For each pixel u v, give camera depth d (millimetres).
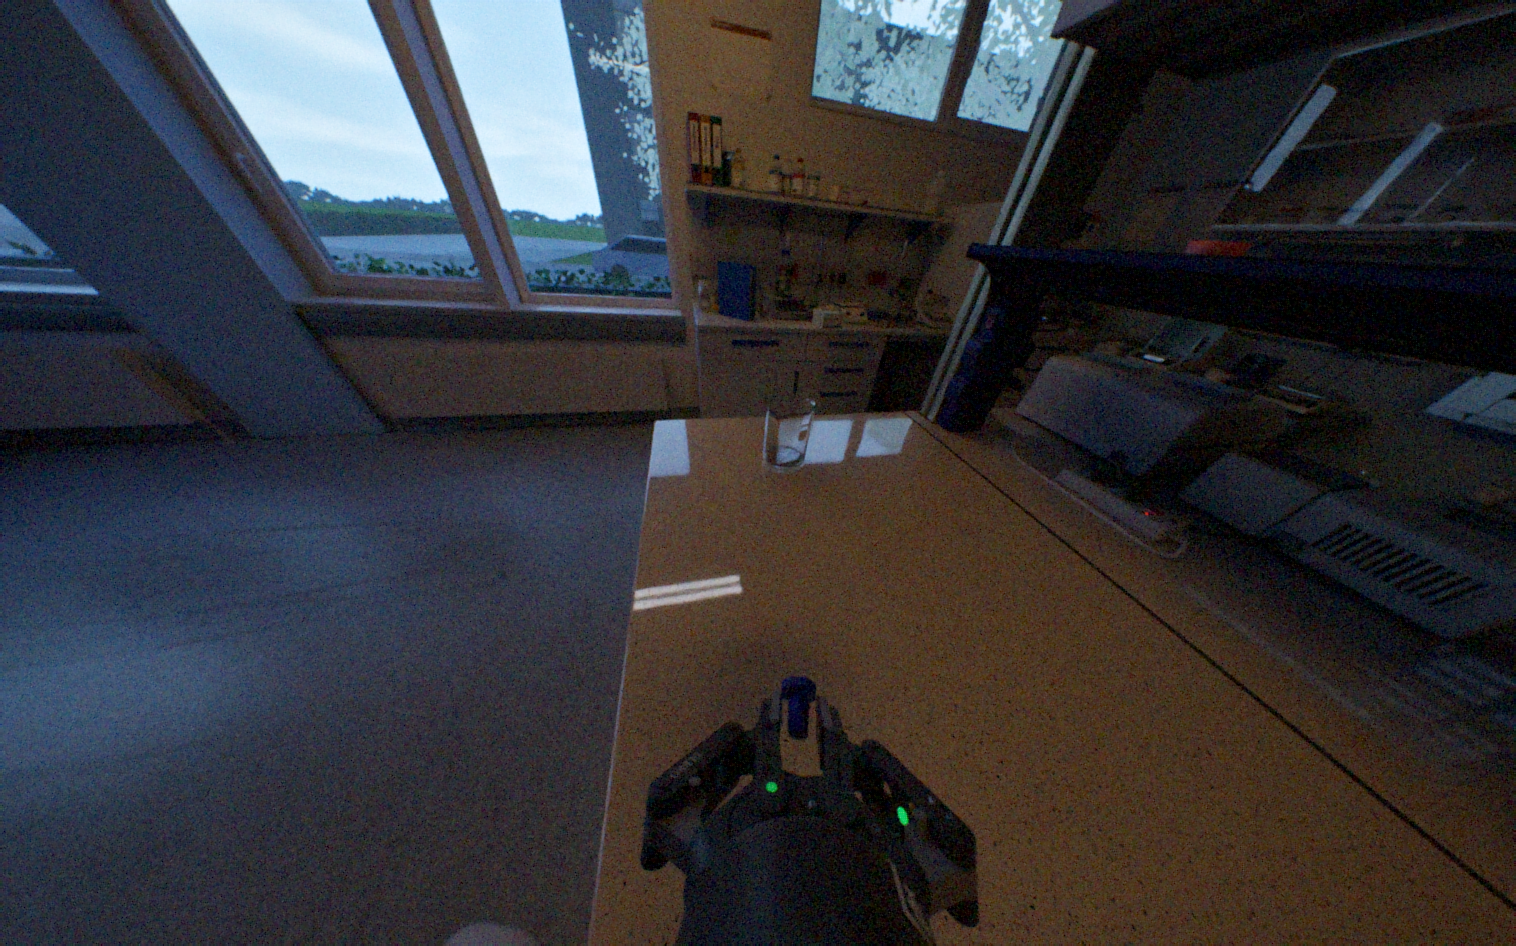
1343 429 1619
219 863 720
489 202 1740
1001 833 245
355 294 1840
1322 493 483
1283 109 1709
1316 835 258
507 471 1893
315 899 693
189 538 1371
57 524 1375
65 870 697
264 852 737
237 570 1274
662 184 1859
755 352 1684
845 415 831
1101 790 270
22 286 1477
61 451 1733
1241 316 351
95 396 1628
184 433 1898
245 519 1473
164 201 1364
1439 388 1404
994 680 334
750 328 1575
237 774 831
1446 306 237
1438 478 1419
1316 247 1650
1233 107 1860
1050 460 724
